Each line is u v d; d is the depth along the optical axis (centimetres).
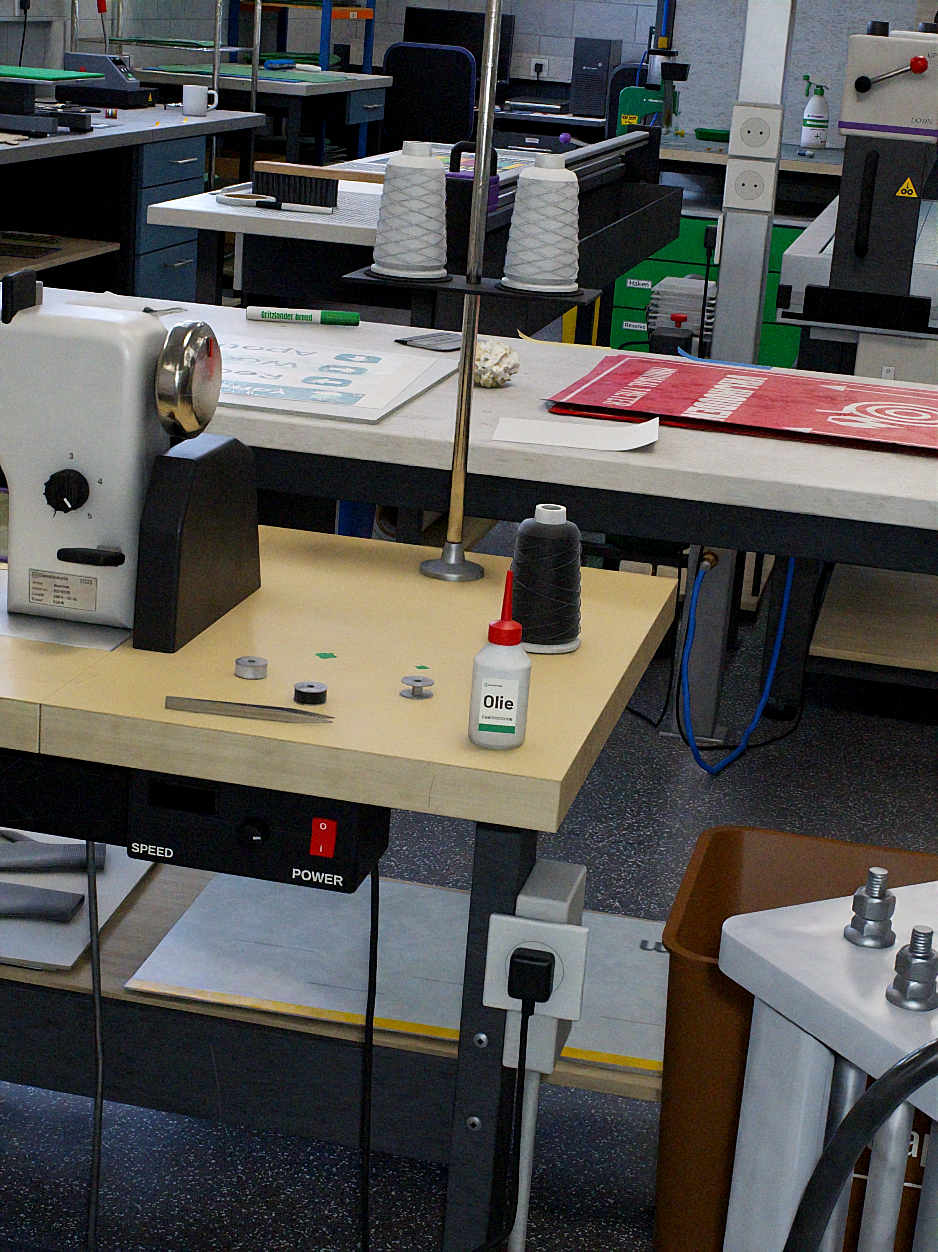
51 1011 207.4
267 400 225.7
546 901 186.2
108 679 169.5
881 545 216.0
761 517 217.9
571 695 174.2
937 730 432.6
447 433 218.9
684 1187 183.8
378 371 246.3
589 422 229.9
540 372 257.0
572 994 186.8
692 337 426.6
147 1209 246.8
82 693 165.9
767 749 414.2
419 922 276.0
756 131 384.0
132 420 176.4
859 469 217.1
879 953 119.5
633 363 266.0
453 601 197.8
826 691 451.8
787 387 257.8
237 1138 263.2
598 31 1081.6
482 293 195.1
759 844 205.0
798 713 436.5
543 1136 269.1
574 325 800.1
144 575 176.1
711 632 409.9
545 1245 245.8
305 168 413.3
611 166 559.6
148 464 179.4
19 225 686.5
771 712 431.3
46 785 186.6
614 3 1076.5
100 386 175.8
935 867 201.7
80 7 801.4
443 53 1008.7
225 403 223.2
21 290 177.4
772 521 217.8
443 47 1008.3
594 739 169.3
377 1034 247.9
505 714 159.7
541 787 156.0
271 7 1005.1
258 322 277.0
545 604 183.3
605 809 377.7
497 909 187.9
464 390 201.7
